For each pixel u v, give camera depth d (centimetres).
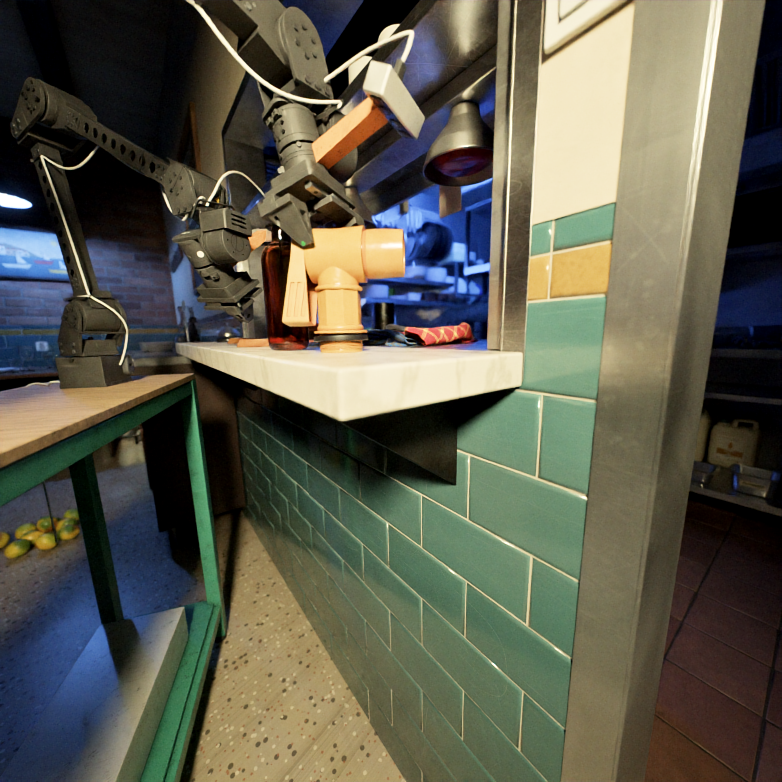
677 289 26.6
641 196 27.6
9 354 275.6
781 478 150.9
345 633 90.2
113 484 225.3
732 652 101.7
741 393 153.7
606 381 31.5
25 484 34.7
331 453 83.1
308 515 101.7
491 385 34.8
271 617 117.2
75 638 110.4
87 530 91.5
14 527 176.0
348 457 76.1
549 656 40.3
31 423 42.4
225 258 53.6
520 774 46.4
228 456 165.9
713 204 28.6
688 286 27.2
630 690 33.9
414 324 436.3
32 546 159.7
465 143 53.4
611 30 28.0
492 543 45.3
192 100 158.4
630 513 31.2
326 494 88.7
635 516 30.9
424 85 56.7
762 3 29.6
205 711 88.3
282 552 130.7
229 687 94.2
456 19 44.8
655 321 27.9
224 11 34.7
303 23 37.9
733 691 90.9
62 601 126.0
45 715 65.7
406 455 42.1
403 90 34.1
